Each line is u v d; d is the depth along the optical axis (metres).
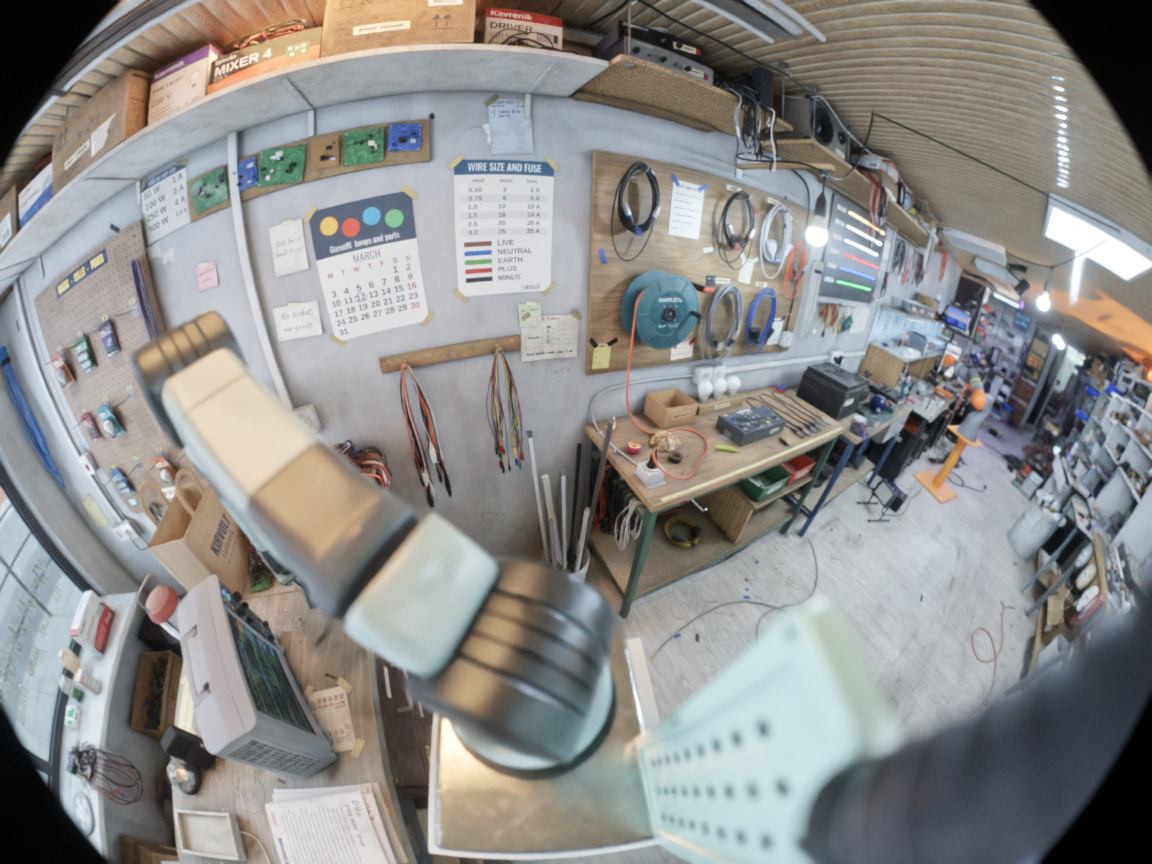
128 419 0.554
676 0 0.382
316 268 0.729
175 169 0.336
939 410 1.840
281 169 0.521
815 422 1.482
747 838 0.068
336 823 0.227
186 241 0.475
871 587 1.515
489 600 0.188
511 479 1.431
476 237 0.878
